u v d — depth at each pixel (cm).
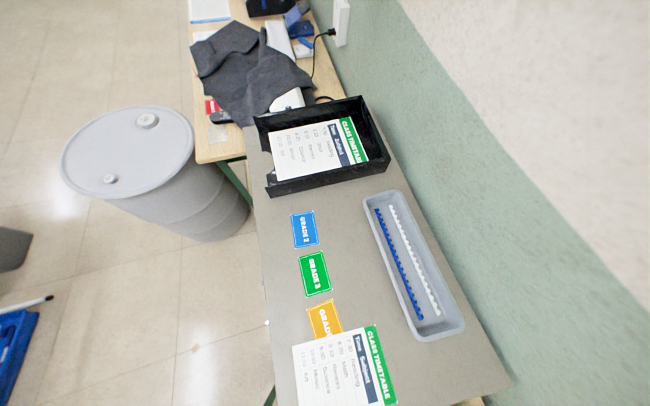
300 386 42.2
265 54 101.2
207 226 119.4
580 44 25.1
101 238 147.9
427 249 48.8
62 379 118.6
